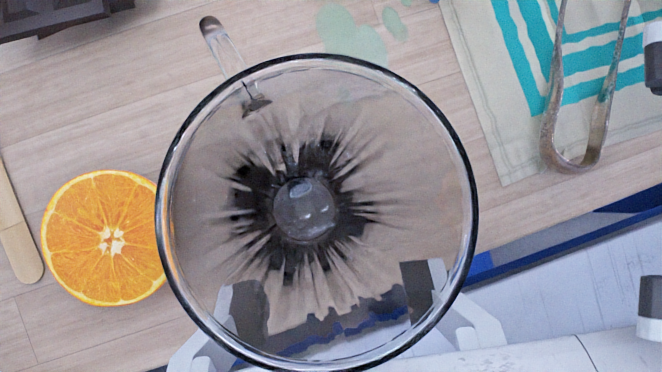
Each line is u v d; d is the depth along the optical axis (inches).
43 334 11.07
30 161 11.13
